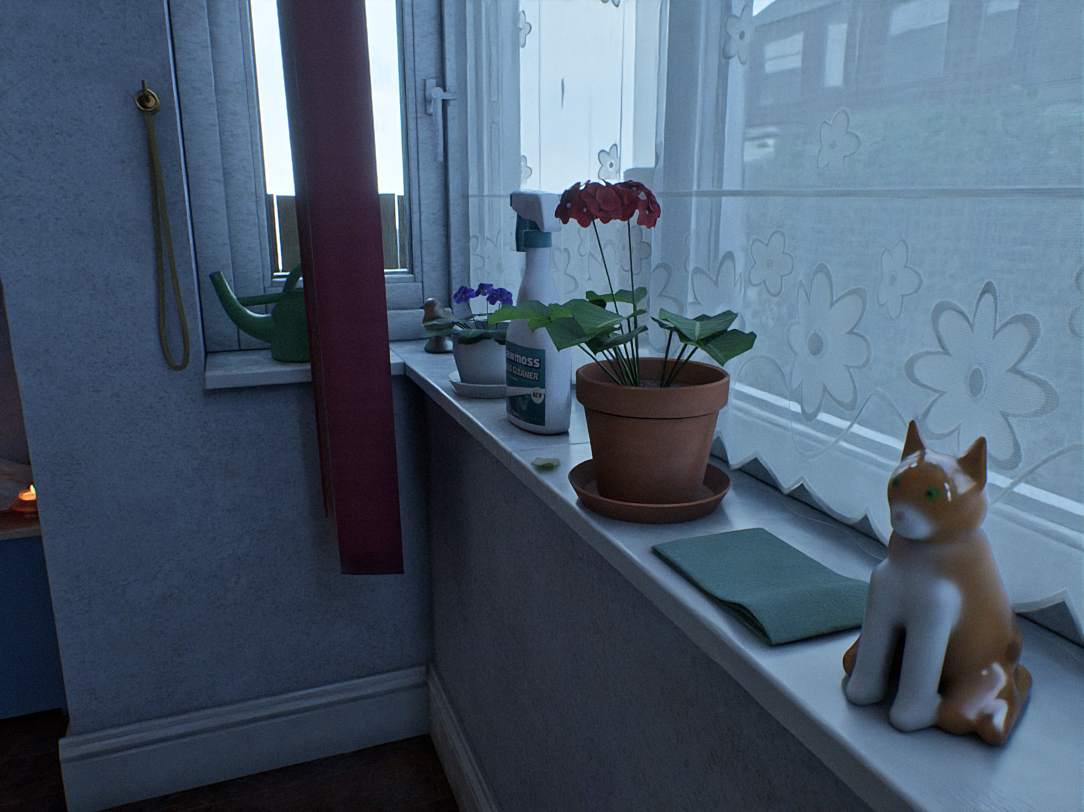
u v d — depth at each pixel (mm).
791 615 511
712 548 620
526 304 713
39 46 1136
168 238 1206
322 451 1347
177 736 1404
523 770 1075
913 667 416
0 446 1843
